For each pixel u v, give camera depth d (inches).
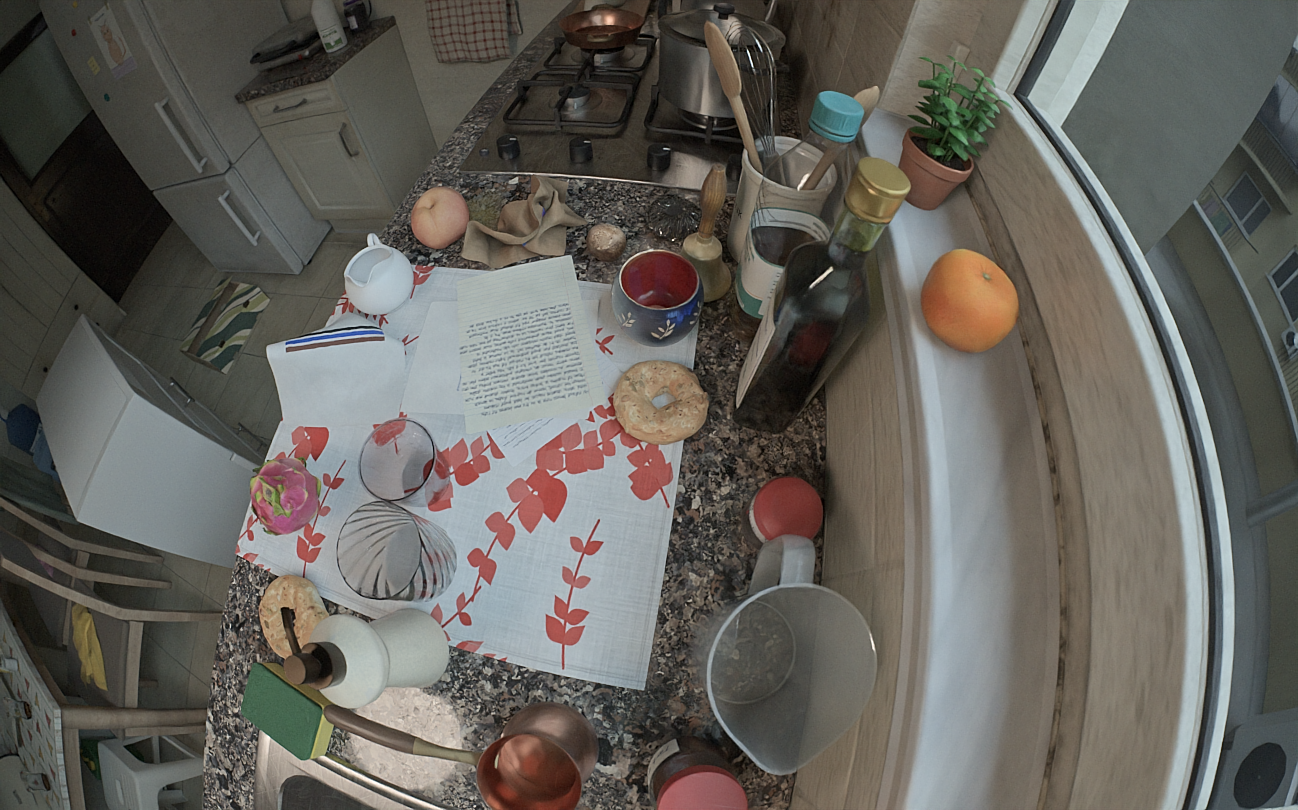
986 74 9.46
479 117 28.36
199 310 66.31
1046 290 7.92
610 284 21.01
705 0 25.33
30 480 24.90
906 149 10.57
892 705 8.46
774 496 14.13
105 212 58.04
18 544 16.27
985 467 8.06
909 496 8.66
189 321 65.16
